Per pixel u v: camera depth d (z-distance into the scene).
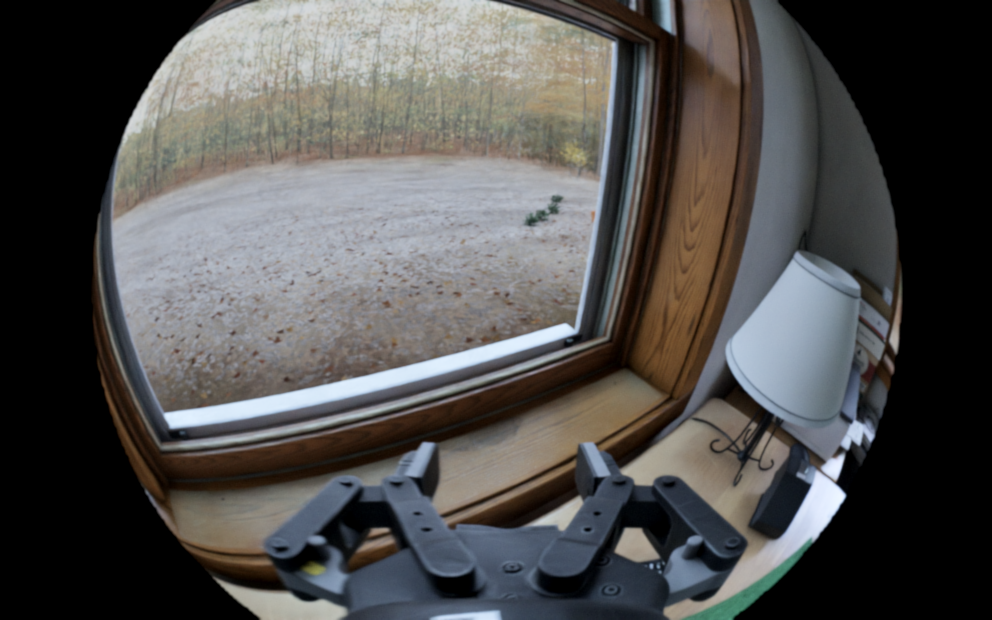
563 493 0.499
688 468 0.478
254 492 0.338
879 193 0.592
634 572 0.065
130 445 0.178
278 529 0.073
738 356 0.406
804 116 0.662
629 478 0.117
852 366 0.642
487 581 0.068
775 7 0.423
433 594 0.061
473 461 0.465
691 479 0.456
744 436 0.522
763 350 0.361
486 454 0.479
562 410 0.572
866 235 0.761
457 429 0.519
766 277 0.753
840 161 0.809
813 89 0.755
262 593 0.204
